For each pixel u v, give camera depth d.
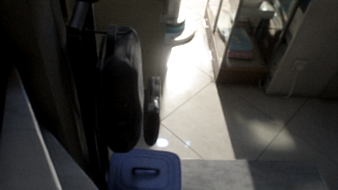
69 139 0.822
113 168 1.306
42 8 0.561
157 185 1.272
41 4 0.554
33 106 0.680
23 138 0.435
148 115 0.918
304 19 1.687
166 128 1.868
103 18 1.574
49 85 0.630
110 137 0.930
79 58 0.706
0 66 0.556
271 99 2.129
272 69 2.144
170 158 1.366
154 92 0.970
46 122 0.726
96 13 1.551
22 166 0.405
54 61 0.651
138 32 1.646
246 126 1.940
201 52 2.416
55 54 0.656
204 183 1.482
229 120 1.961
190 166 1.539
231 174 1.530
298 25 1.814
